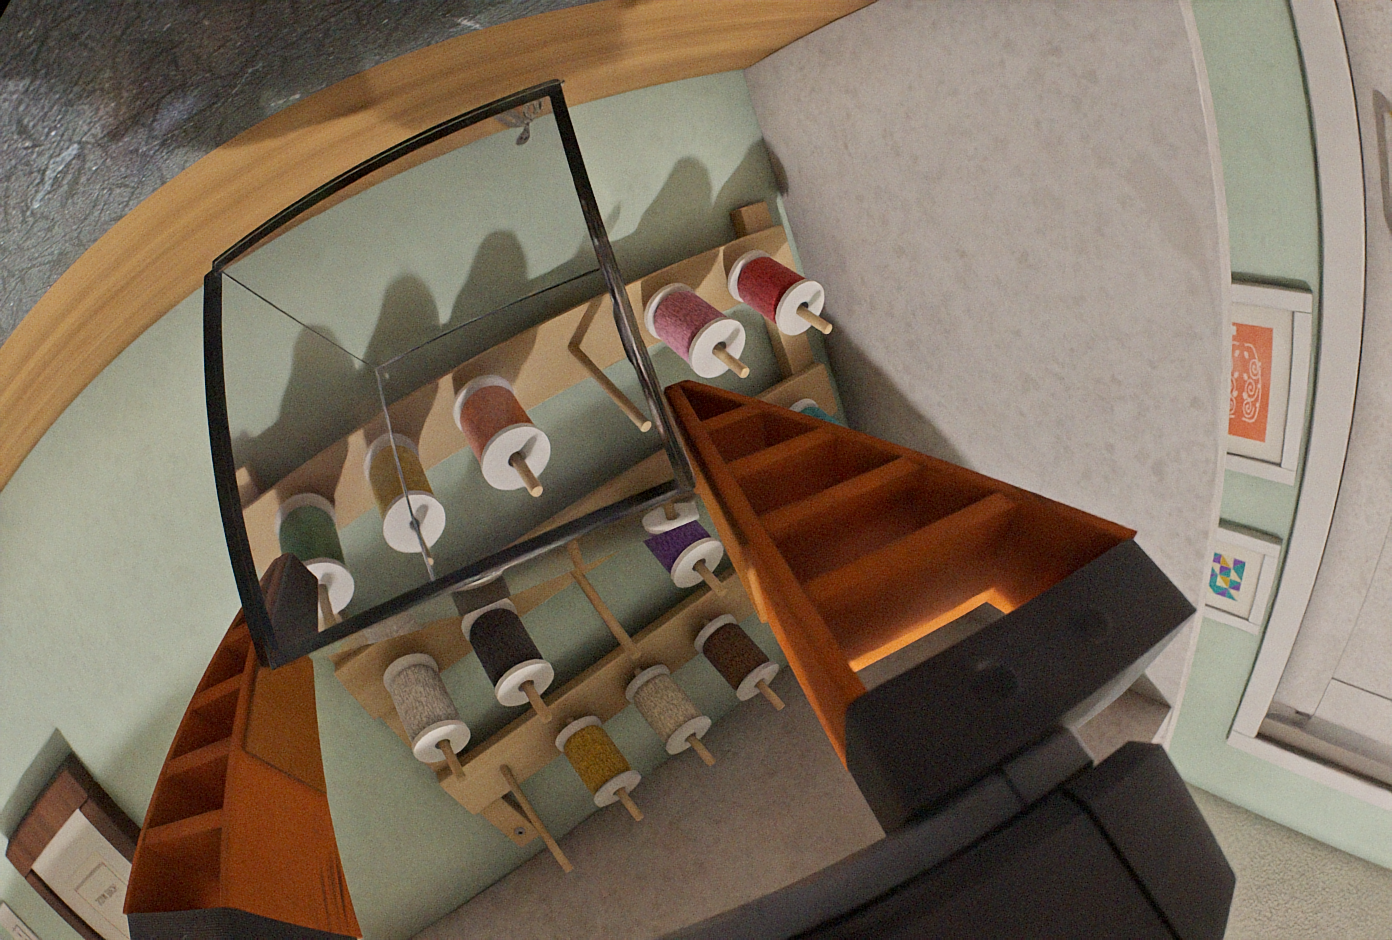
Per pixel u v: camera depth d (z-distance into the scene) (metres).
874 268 0.331
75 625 0.113
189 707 0.051
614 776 0.288
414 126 0.164
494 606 0.259
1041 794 0.052
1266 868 0.849
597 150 0.274
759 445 0.095
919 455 0.078
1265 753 0.880
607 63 0.204
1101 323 0.240
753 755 0.389
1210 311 0.195
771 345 0.381
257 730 0.052
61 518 0.106
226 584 0.190
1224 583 0.825
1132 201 0.196
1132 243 0.207
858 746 0.055
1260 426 0.661
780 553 0.074
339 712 0.241
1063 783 0.053
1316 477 0.617
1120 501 0.282
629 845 0.340
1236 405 0.678
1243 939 0.743
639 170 0.293
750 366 0.375
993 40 0.195
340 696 0.241
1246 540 0.752
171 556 0.164
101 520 0.129
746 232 0.333
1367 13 0.285
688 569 0.292
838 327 0.386
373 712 0.236
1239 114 0.477
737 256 0.321
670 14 0.170
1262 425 0.658
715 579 0.292
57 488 0.103
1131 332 0.230
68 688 0.103
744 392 0.377
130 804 0.129
